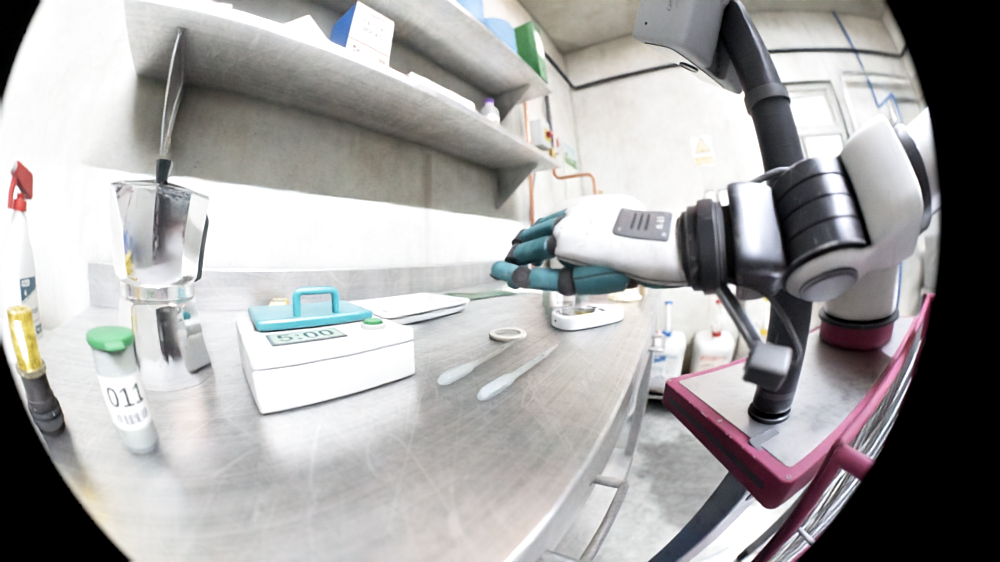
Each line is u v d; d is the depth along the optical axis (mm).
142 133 286
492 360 289
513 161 1003
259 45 322
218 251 415
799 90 878
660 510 499
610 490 567
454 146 853
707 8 145
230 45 299
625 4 1431
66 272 138
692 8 146
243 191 461
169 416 92
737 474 84
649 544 360
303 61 390
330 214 612
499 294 740
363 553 54
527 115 1308
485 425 164
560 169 1707
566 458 119
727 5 140
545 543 73
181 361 139
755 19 986
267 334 191
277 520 58
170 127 333
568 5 1556
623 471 642
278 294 491
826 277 61
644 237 161
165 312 138
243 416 131
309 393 171
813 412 69
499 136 774
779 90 118
